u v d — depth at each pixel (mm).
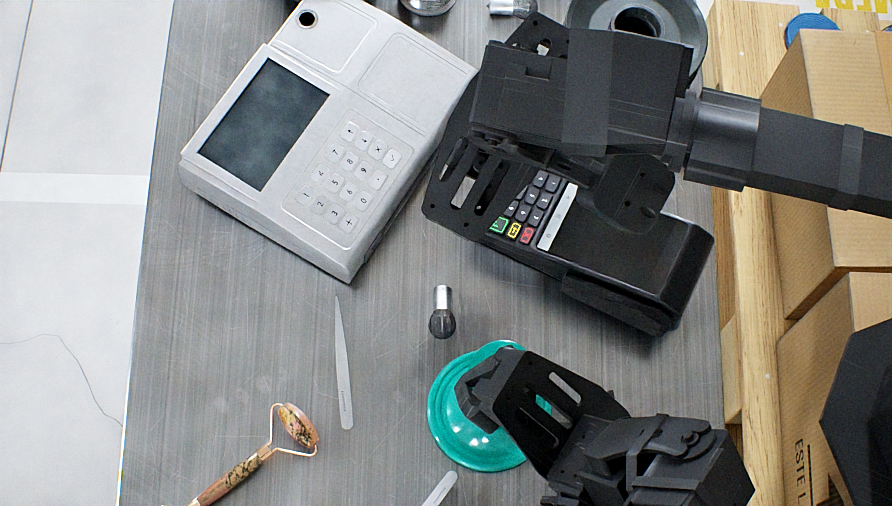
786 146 649
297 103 1029
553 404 739
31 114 1948
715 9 1933
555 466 719
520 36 779
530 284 1042
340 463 977
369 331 1018
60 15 2019
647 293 969
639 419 678
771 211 1807
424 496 971
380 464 978
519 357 704
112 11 2027
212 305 1018
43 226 1880
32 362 1800
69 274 1854
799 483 1587
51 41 1999
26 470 1740
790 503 1619
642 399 1011
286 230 993
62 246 1870
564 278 1002
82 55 1993
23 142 1929
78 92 1968
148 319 1010
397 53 1056
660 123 646
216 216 1046
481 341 1021
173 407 984
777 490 1654
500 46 664
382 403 997
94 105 1961
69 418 1773
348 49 1051
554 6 1143
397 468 978
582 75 651
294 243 1012
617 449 664
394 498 969
